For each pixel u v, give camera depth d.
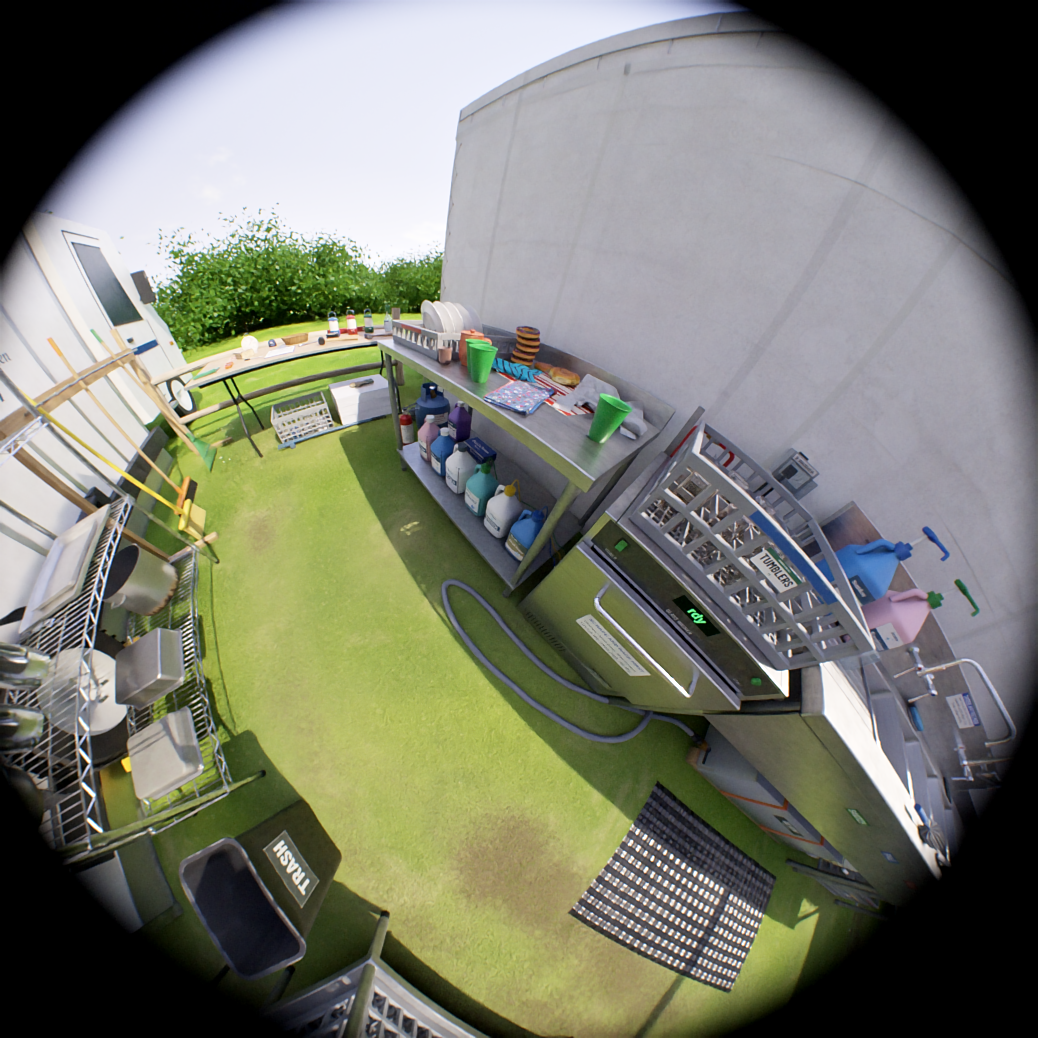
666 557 0.369
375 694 0.695
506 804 0.518
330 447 1.528
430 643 0.886
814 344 0.272
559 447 0.429
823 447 0.362
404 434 1.573
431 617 0.961
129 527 0.494
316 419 1.629
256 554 0.876
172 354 0.935
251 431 1.460
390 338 1.446
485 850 0.387
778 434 0.469
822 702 0.155
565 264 0.681
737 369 0.485
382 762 0.537
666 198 0.300
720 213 0.241
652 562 0.374
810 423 0.372
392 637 0.860
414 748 0.602
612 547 0.436
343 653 0.756
